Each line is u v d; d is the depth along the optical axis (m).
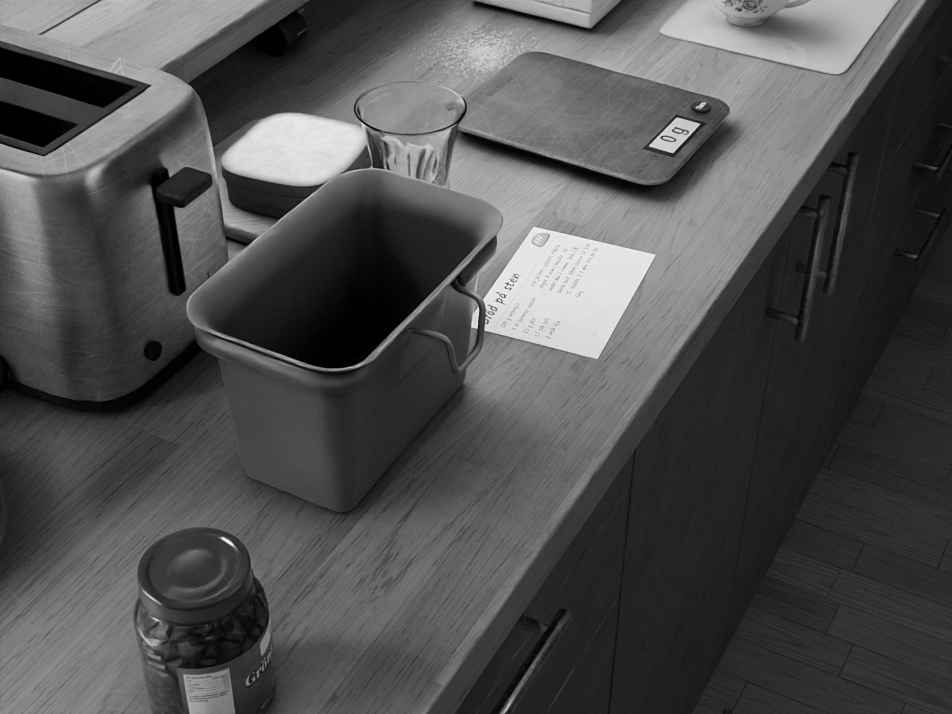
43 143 1.019
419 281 1.061
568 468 1.015
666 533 1.430
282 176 1.213
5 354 1.043
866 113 1.698
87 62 1.063
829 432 2.176
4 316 1.020
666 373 1.102
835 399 2.132
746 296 1.433
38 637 0.892
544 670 1.189
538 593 1.111
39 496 0.987
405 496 0.992
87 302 0.990
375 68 1.471
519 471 1.012
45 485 0.996
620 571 1.313
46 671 0.872
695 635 1.717
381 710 0.852
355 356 1.100
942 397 2.501
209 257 1.081
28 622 0.901
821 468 2.359
